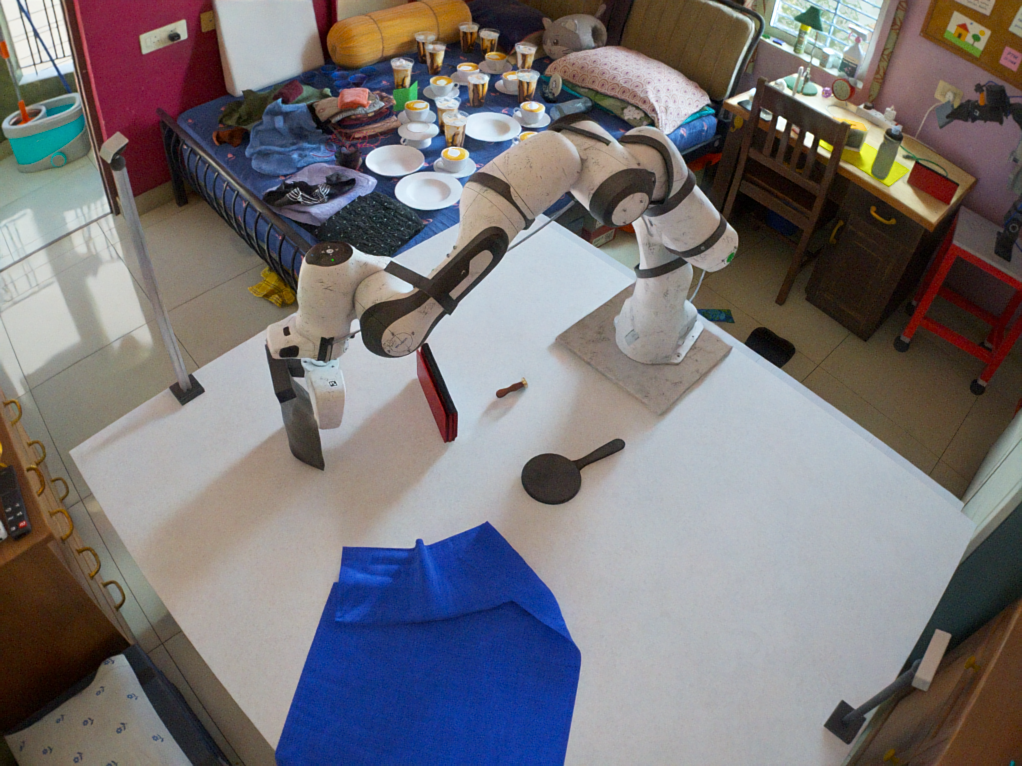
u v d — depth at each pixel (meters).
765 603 1.277
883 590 1.302
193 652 1.842
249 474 1.374
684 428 1.534
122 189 1.094
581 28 3.140
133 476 1.342
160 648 1.834
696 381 1.620
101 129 2.738
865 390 2.697
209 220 3.072
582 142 1.121
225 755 1.652
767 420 1.566
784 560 1.339
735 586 1.297
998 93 2.049
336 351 1.150
